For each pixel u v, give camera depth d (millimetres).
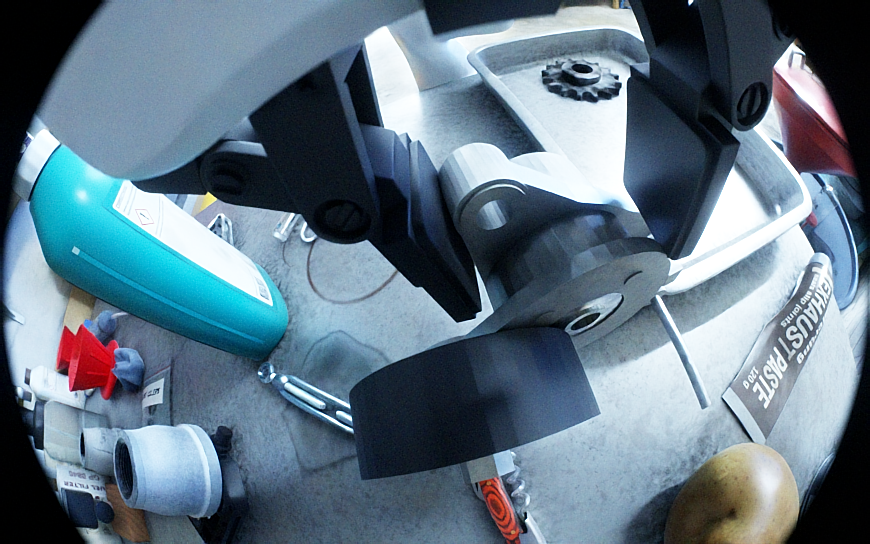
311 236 255
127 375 245
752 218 143
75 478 146
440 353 64
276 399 197
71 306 394
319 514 152
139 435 121
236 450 187
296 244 257
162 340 275
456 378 60
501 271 79
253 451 183
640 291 75
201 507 136
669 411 126
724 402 114
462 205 61
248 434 190
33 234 277
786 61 152
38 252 297
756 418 97
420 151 61
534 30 1991
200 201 454
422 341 186
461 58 340
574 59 268
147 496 98
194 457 147
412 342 188
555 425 55
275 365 209
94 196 74
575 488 126
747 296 130
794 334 97
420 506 143
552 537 116
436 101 294
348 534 143
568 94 241
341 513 150
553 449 139
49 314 322
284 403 194
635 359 145
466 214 62
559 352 69
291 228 259
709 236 152
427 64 334
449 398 59
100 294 89
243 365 219
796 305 98
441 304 68
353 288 218
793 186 111
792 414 85
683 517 77
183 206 408
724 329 130
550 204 67
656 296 84
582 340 99
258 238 281
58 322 350
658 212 60
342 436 173
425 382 62
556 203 67
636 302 83
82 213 68
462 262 70
